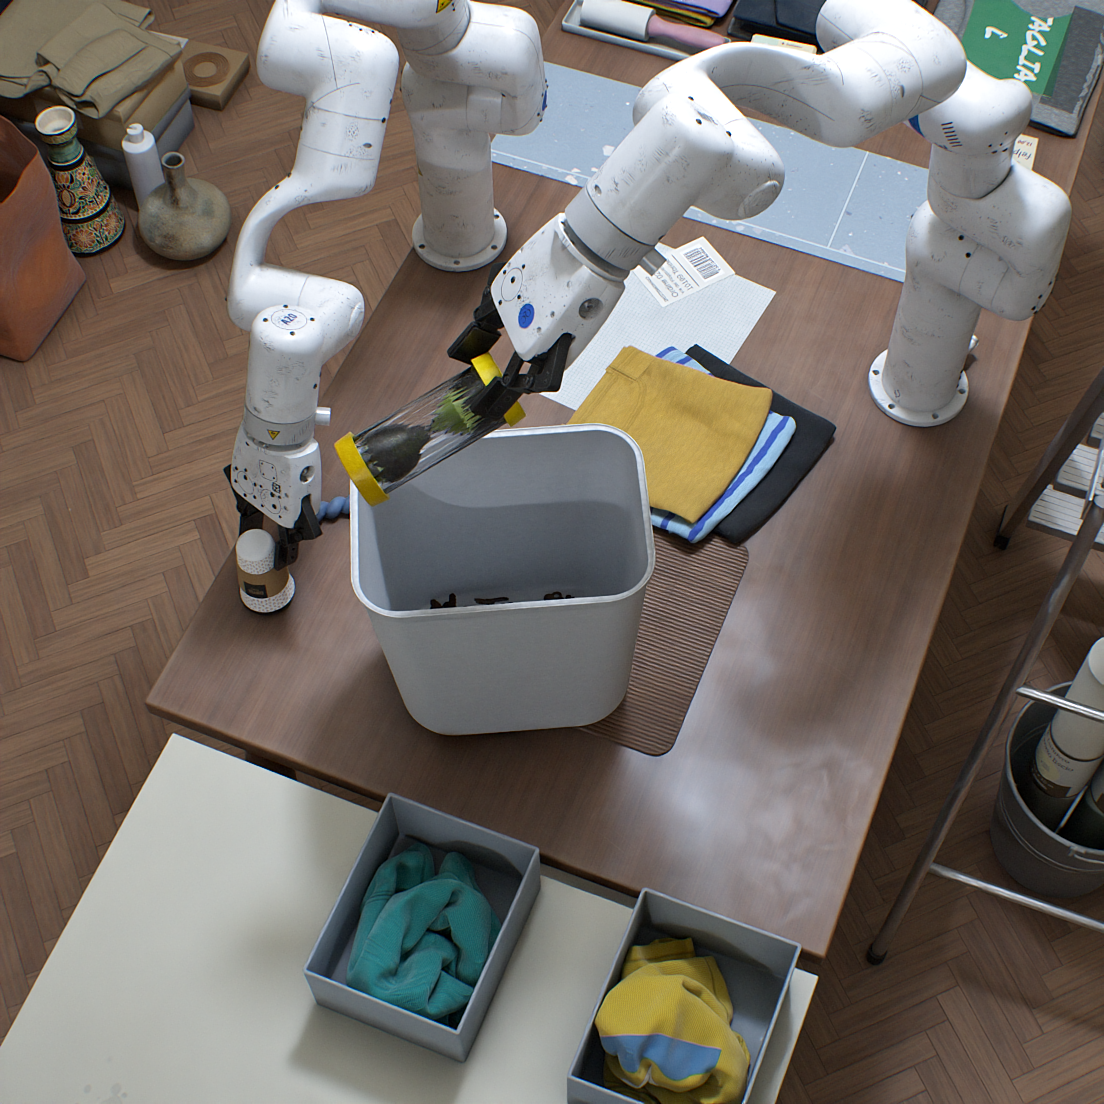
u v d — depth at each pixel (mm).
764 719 1885
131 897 1767
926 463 2069
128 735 2693
